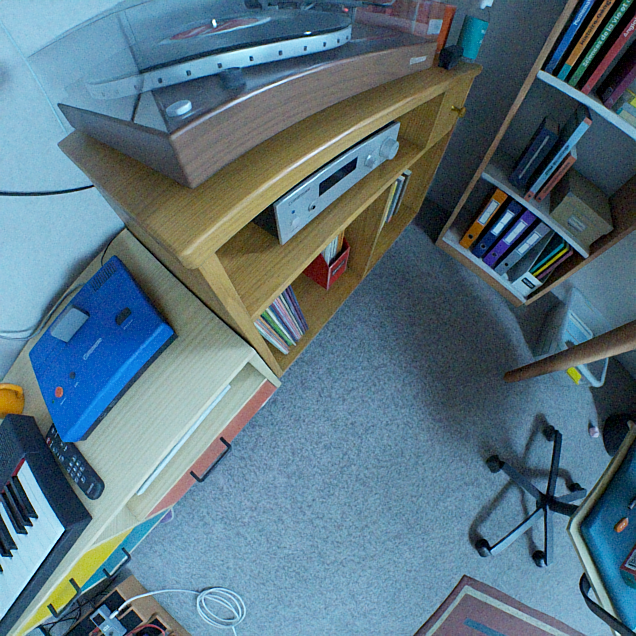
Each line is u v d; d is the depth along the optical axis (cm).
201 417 50.3
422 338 89.1
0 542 18.4
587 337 75.3
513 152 65.7
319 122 19.8
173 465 48.4
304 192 29.4
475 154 79.8
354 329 90.8
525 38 36.4
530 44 36.8
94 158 20.5
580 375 64.3
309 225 36.6
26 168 24.3
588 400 76.0
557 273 67.7
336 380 84.7
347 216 37.2
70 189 33.4
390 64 19.1
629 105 22.8
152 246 33.3
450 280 97.5
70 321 30.8
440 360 86.1
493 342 87.8
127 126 12.2
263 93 12.8
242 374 55.9
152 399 34.5
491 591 52.3
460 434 76.4
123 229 49.6
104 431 32.4
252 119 13.8
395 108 22.1
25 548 19.3
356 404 81.7
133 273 42.6
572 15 24.4
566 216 52.0
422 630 49.3
